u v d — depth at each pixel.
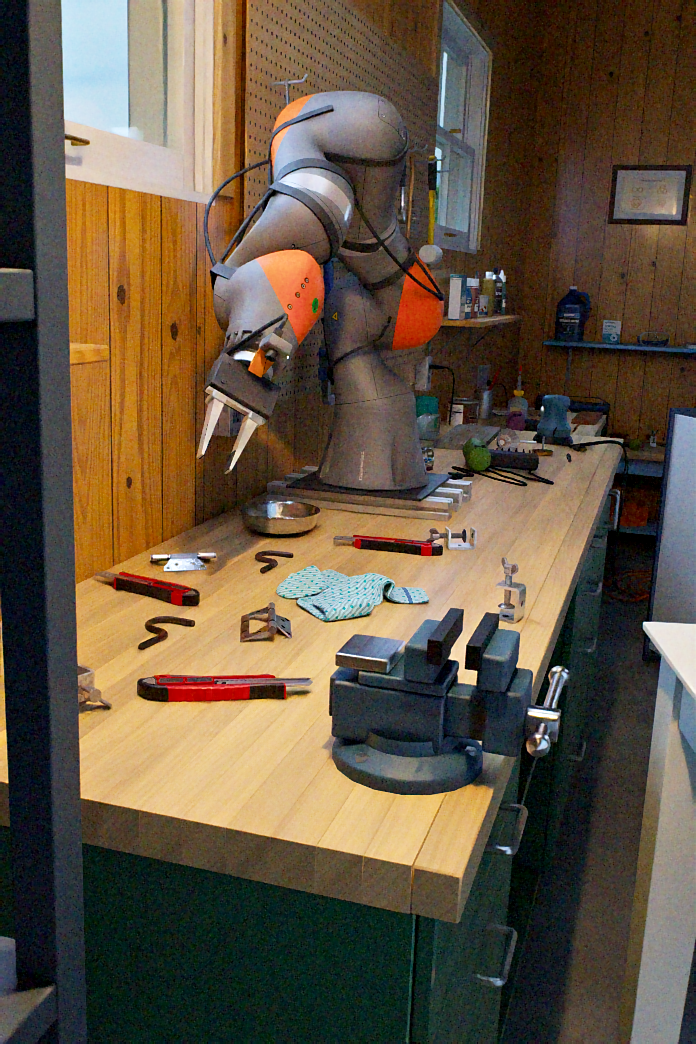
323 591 1.507
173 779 0.961
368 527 1.969
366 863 0.847
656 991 1.511
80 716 1.089
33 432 0.624
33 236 0.596
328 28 2.256
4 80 0.581
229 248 1.575
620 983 2.073
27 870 0.698
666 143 5.329
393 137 1.714
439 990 0.905
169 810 0.906
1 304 0.575
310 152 1.669
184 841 0.898
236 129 1.920
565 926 2.251
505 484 2.446
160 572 1.622
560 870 2.467
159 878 0.933
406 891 0.841
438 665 0.967
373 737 0.981
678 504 3.643
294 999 0.916
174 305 1.757
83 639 1.316
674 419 3.644
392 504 2.074
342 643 1.337
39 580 0.645
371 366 2.093
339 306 2.064
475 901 1.080
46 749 0.671
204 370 1.897
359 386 2.080
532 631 1.412
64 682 0.677
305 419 2.459
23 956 0.715
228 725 1.081
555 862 2.500
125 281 1.593
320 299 1.568
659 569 3.762
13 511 0.640
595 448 3.050
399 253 1.947
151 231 1.655
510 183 4.912
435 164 3.116
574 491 2.394
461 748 0.995
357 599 1.437
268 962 0.916
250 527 1.868
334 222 1.614
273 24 1.968
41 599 0.648
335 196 1.619
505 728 0.945
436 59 3.242
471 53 4.077
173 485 1.825
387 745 0.971
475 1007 1.180
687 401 5.563
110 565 1.641
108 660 1.248
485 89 4.125
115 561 1.655
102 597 1.487
